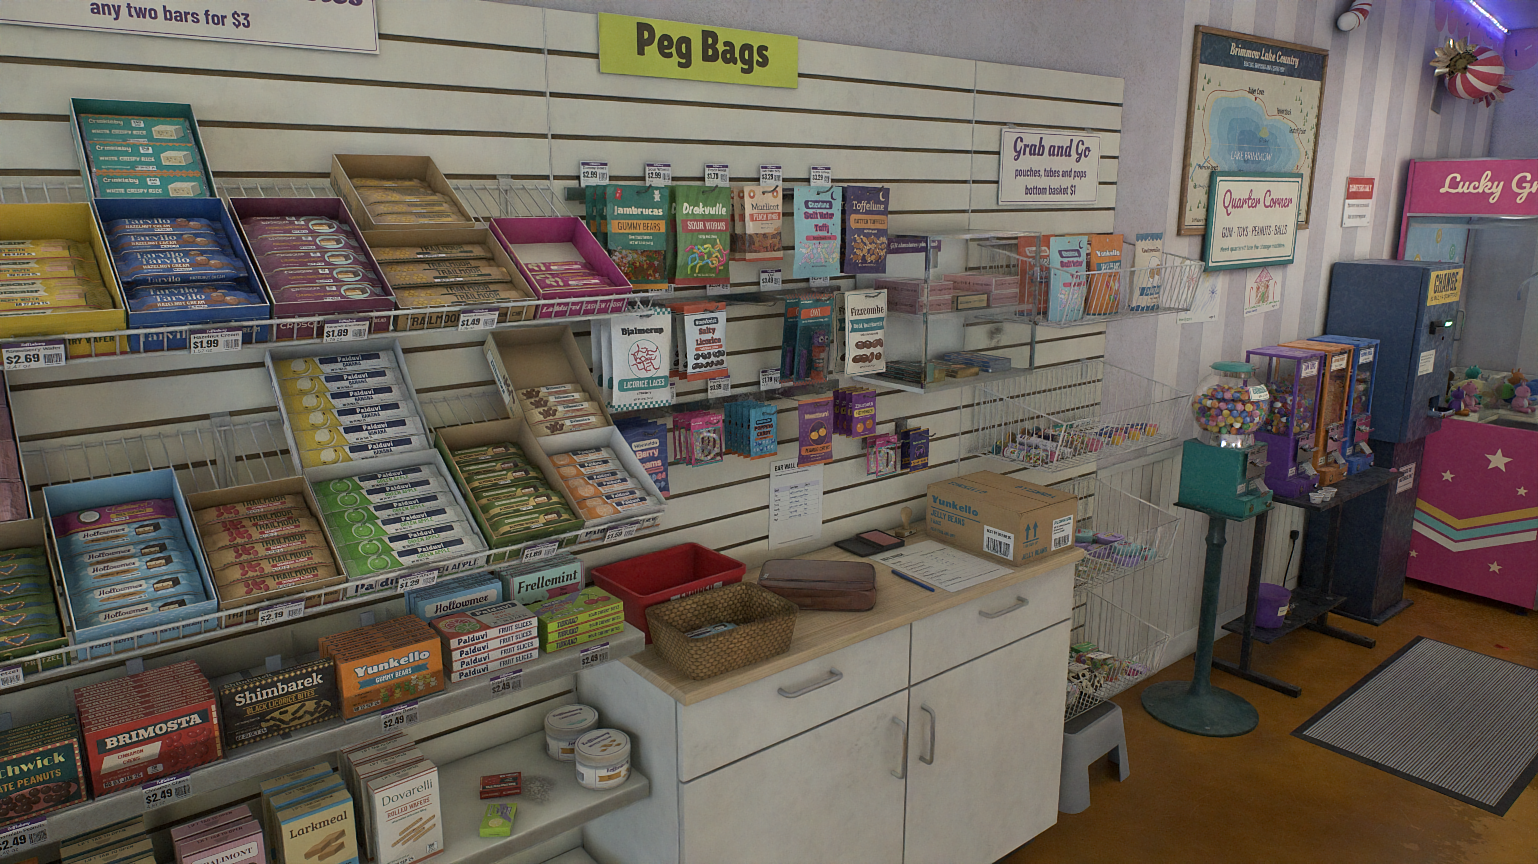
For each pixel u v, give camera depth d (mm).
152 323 1242
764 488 2413
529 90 1883
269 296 1334
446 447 1681
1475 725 3416
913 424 2706
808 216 2127
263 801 1647
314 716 1550
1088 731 2973
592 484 1773
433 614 1810
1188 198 3387
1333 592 4348
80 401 1526
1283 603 3749
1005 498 2513
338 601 1461
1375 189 4316
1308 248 4019
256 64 1596
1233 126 3489
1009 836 2606
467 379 1903
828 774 2126
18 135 1426
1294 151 3792
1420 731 3378
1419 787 3072
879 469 2653
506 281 1607
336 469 1608
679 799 1898
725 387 2277
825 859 2167
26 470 1499
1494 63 4339
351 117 1697
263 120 1615
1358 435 3837
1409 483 4258
